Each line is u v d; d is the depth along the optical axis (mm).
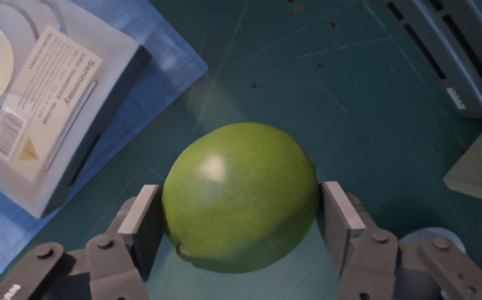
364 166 253
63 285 81
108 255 83
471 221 270
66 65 184
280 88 240
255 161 108
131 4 222
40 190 193
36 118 186
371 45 241
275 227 104
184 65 231
